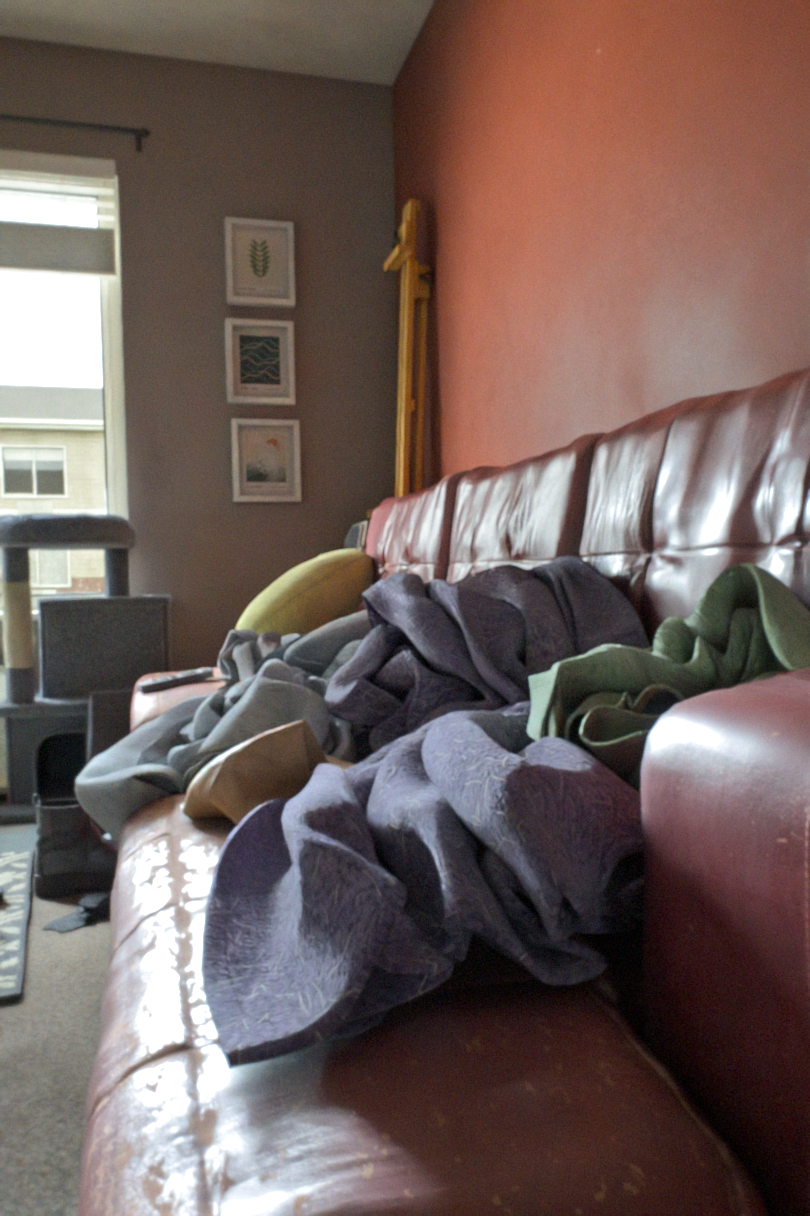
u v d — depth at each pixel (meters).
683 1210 0.367
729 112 1.440
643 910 0.523
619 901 0.577
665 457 1.057
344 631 1.484
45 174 2.998
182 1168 0.388
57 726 2.704
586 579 1.121
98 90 3.033
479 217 2.500
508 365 2.335
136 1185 0.386
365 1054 0.455
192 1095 0.437
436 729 0.676
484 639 1.046
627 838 0.568
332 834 0.551
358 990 0.449
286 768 0.874
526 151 2.188
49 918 1.850
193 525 3.164
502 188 2.338
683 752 0.476
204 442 3.164
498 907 0.511
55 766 3.024
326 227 3.251
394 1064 0.445
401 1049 0.459
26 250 3.003
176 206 3.112
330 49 3.063
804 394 0.839
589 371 1.915
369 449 3.322
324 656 1.488
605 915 0.571
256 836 0.712
